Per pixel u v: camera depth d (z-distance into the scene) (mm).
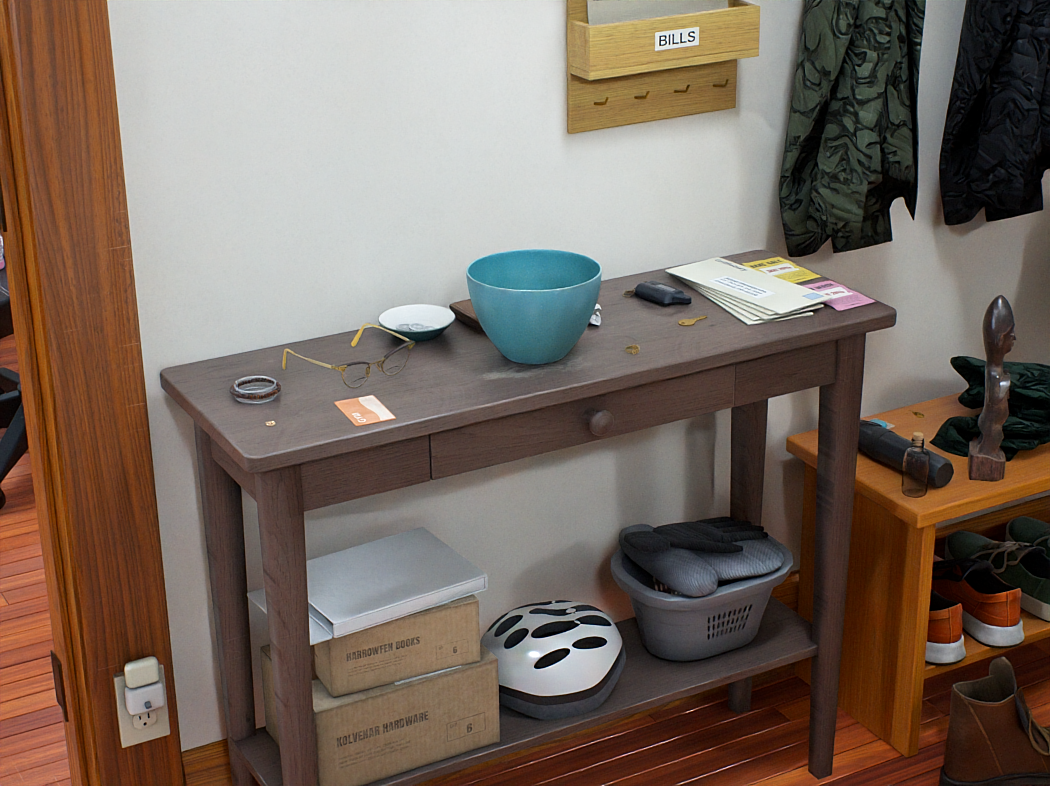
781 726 3148
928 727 3139
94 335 2465
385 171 2617
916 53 2794
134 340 2495
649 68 2696
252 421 2352
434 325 2638
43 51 2309
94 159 2386
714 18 2723
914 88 2821
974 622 3108
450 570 2607
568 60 2694
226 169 2499
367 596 2541
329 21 2502
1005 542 3256
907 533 2934
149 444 2558
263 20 2456
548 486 2941
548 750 3091
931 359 3261
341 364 2527
